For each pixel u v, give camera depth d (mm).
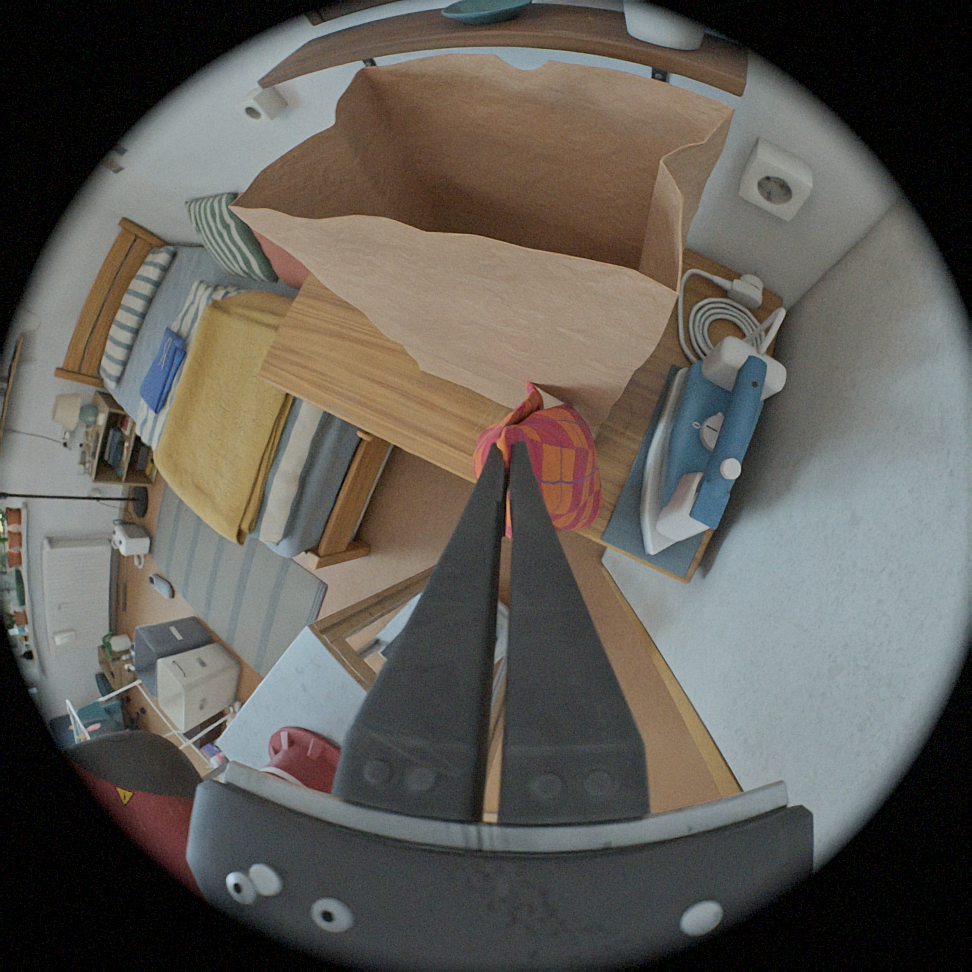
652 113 129
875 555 155
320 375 531
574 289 129
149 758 169
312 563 1078
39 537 1123
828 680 150
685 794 1112
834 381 264
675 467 360
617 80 116
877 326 194
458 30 149
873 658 121
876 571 149
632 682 1204
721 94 175
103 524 1668
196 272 1161
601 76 117
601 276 113
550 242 318
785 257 339
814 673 167
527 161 216
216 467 864
